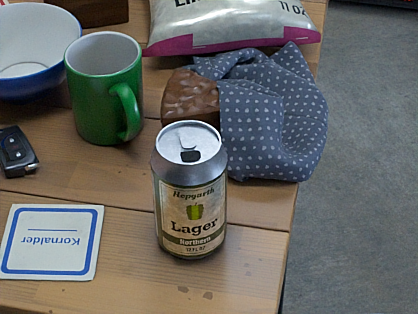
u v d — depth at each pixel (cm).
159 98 90.8
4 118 88.3
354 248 198.5
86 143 85.3
